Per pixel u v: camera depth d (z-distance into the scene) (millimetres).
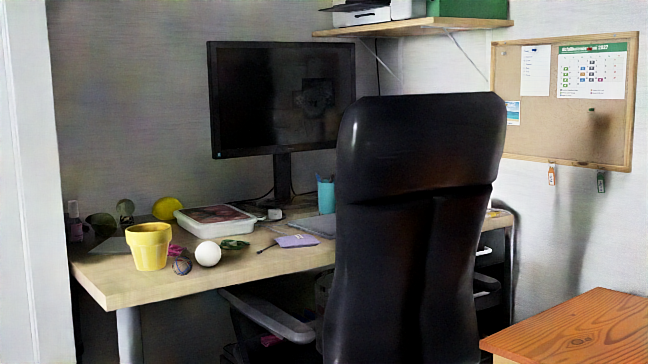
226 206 1999
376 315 1386
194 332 2279
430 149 1297
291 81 2170
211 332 2316
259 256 1590
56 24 1905
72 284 1933
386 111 1252
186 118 2165
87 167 2005
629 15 1683
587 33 1789
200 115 2191
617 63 1710
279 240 1681
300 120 2209
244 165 2307
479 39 2117
